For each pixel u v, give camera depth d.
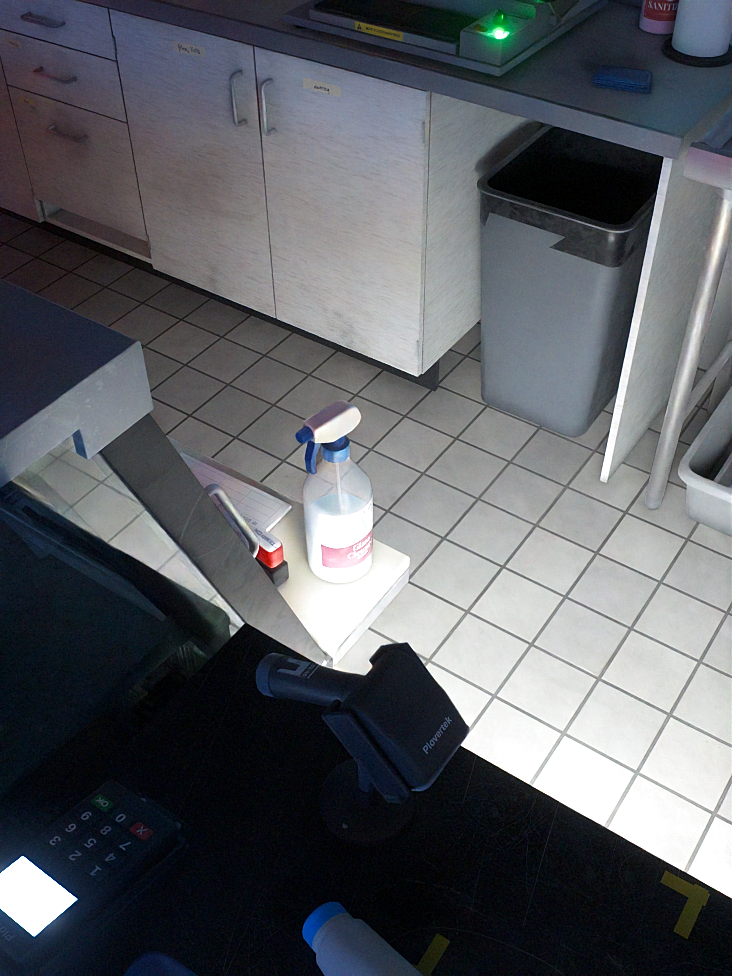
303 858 0.858
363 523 1.274
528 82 2.012
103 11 2.500
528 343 2.487
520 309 2.433
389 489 2.487
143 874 0.811
